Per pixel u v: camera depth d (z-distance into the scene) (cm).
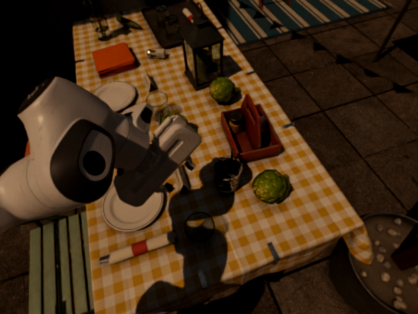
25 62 252.3
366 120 189.2
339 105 199.9
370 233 111.7
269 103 100.8
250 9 287.4
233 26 269.6
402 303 95.5
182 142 49.2
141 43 129.0
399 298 96.9
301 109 198.7
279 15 277.4
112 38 132.9
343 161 170.4
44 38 275.6
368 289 98.4
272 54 239.7
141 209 77.4
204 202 78.5
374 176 163.0
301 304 125.7
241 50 245.7
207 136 93.1
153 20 140.6
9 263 143.8
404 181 160.0
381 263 104.4
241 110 90.8
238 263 68.0
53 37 275.8
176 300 65.7
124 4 168.1
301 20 269.6
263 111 90.5
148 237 73.3
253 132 82.8
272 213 75.4
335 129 186.0
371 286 101.0
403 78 212.6
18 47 268.1
